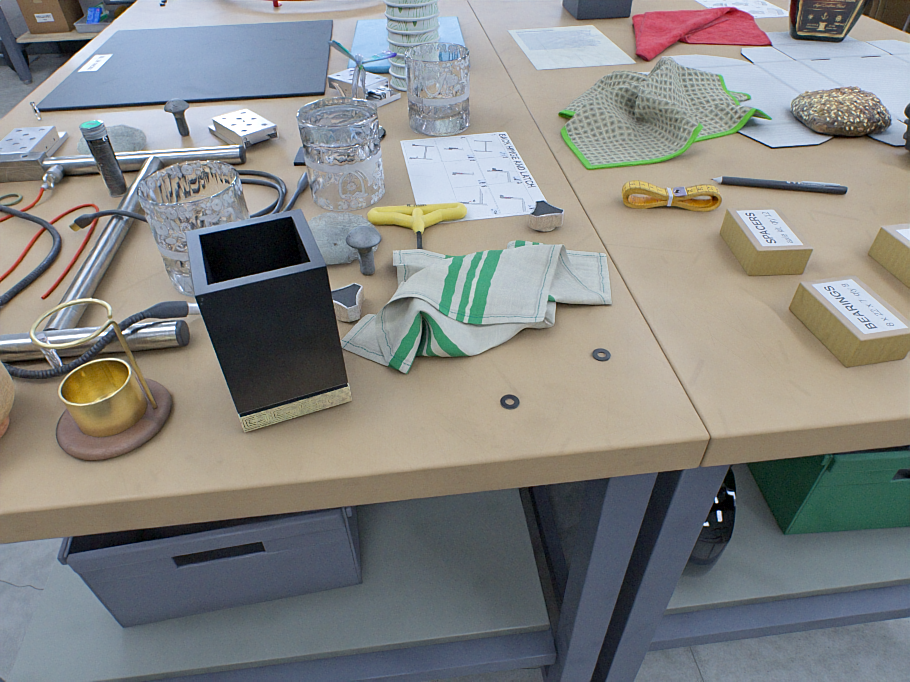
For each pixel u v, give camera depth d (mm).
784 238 551
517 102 891
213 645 751
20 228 646
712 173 711
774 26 1161
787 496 831
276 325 380
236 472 403
